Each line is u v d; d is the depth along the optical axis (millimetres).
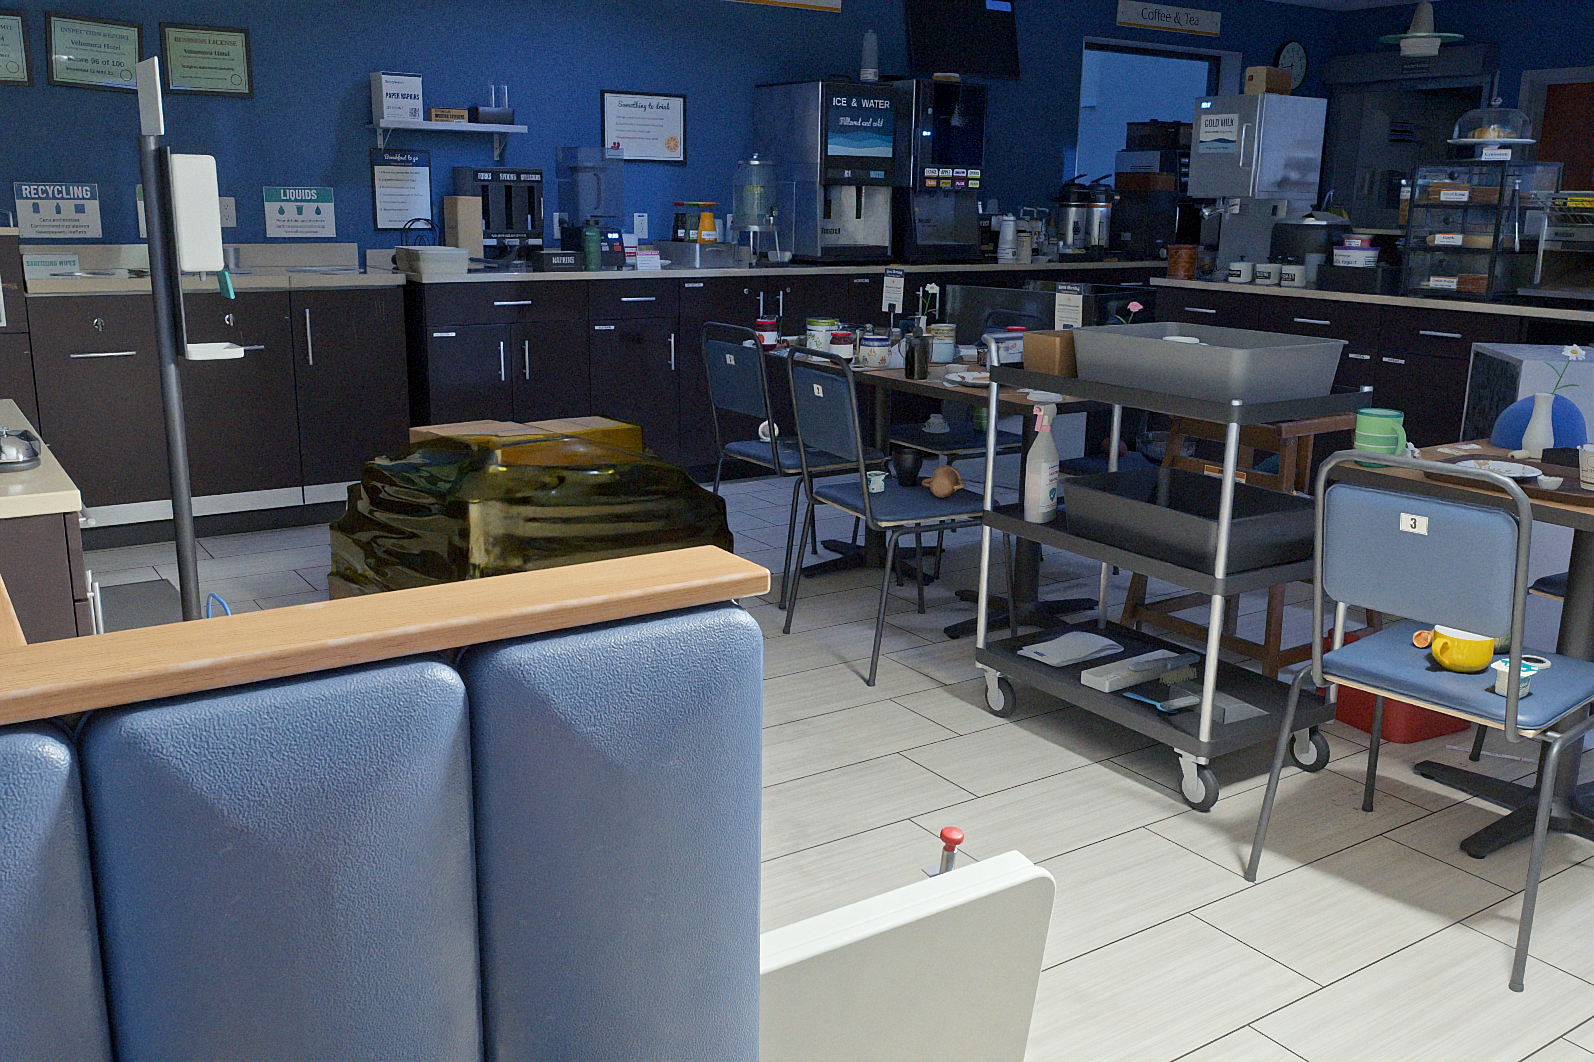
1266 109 5506
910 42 6879
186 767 794
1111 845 2776
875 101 6191
